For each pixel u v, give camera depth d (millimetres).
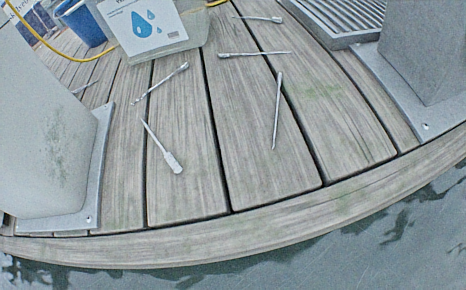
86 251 253
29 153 196
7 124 162
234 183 271
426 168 210
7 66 162
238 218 245
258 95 342
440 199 501
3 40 146
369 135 259
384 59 315
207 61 424
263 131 303
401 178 217
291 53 382
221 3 597
